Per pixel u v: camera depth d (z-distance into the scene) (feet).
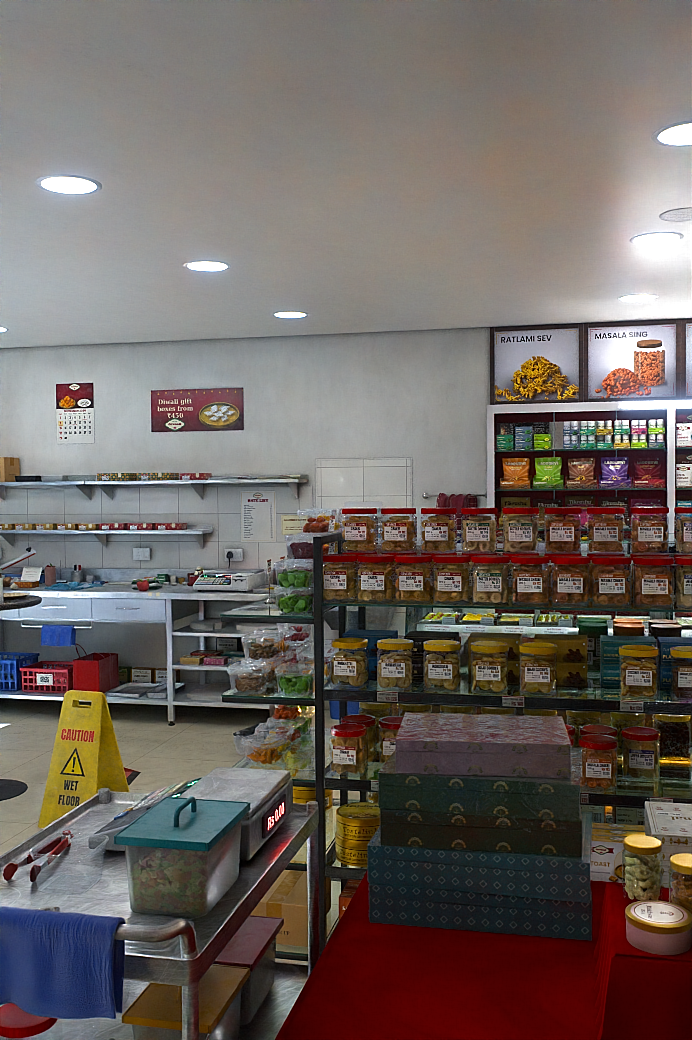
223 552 23.696
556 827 6.229
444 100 9.065
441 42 7.875
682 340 21.170
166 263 15.574
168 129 9.739
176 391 23.811
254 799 6.473
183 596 21.673
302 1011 5.383
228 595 21.444
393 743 10.363
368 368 22.775
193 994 4.884
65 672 22.801
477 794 6.301
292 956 10.226
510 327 21.953
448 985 5.648
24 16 7.381
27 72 8.375
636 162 10.866
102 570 24.353
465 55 8.118
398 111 9.322
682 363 21.188
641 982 4.957
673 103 9.185
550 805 6.195
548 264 15.883
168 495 23.950
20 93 8.819
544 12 7.389
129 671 24.032
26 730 21.614
